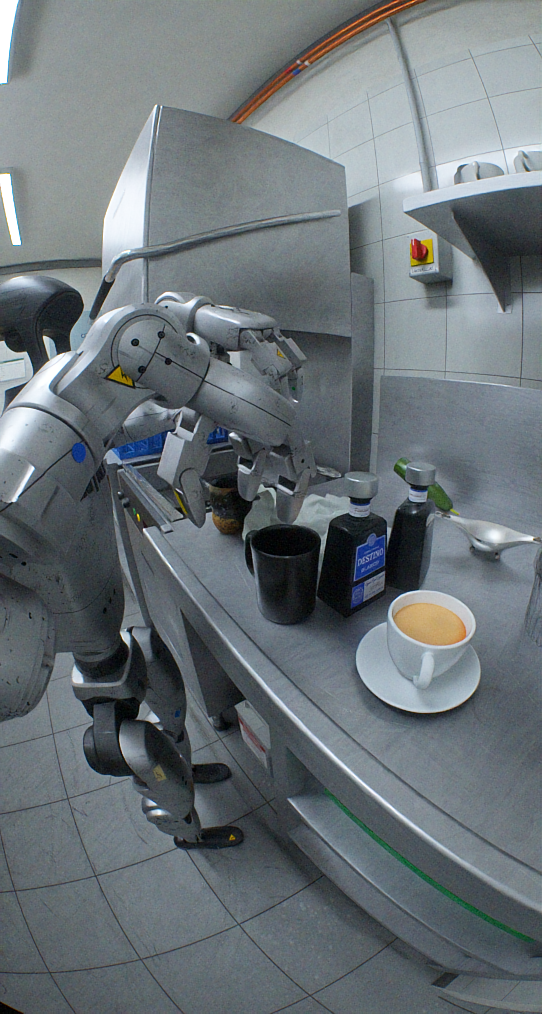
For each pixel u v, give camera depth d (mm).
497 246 493
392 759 219
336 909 404
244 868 537
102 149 1113
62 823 560
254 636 378
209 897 436
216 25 381
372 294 854
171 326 171
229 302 628
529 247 452
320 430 1048
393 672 307
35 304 246
